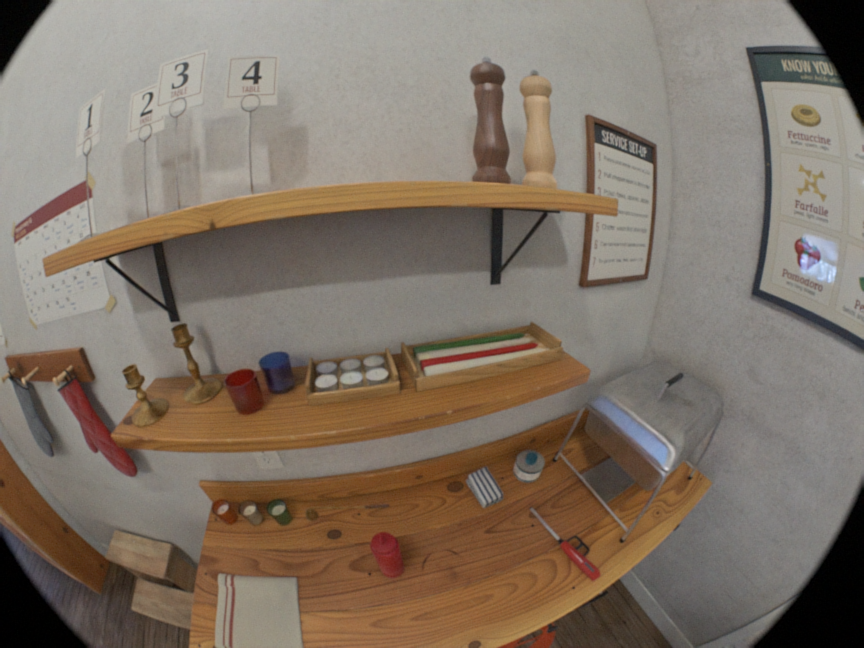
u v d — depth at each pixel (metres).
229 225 0.244
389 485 0.682
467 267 0.551
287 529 0.537
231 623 0.245
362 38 0.350
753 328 0.431
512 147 0.491
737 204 0.435
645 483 0.424
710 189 0.514
